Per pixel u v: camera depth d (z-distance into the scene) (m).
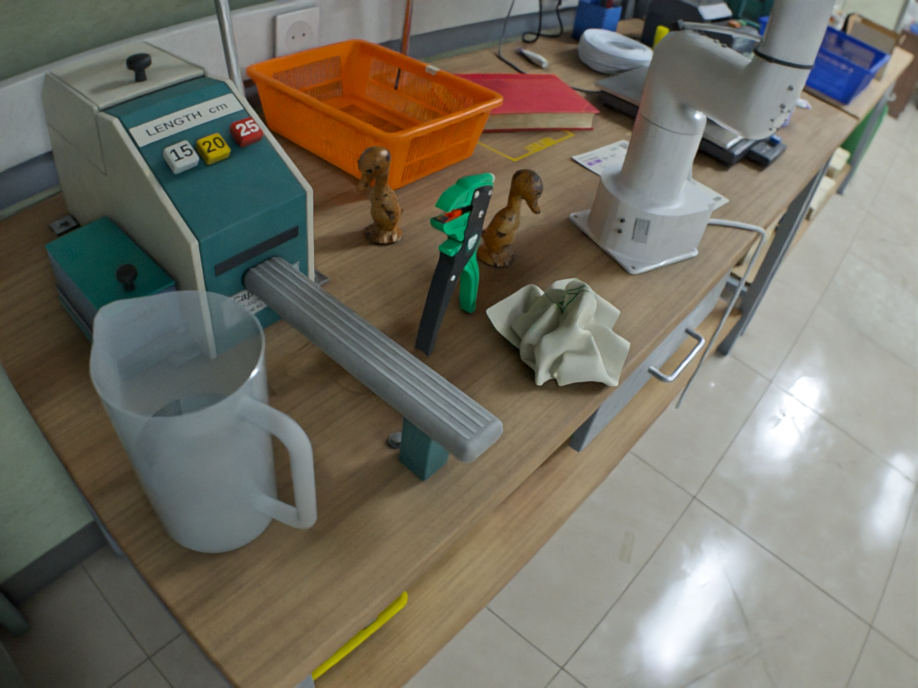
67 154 0.640
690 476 1.647
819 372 2.002
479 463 0.554
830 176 2.695
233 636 0.424
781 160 1.100
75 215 0.723
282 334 0.634
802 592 1.421
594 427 0.780
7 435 0.972
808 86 1.521
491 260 0.743
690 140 0.684
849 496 1.644
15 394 0.947
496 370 0.632
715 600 1.397
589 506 1.555
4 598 1.086
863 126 2.893
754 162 1.068
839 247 2.625
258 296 0.560
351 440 0.556
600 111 1.115
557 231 0.813
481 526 1.285
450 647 1.276
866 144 2.799
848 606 1.396
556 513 1.324
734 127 0.601
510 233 0.719
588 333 0.620
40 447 1.047
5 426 0.960
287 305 0.539
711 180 0.984
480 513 0.527
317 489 0.518
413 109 0.965
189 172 0.525
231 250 0.542
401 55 0.941
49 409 0.535
